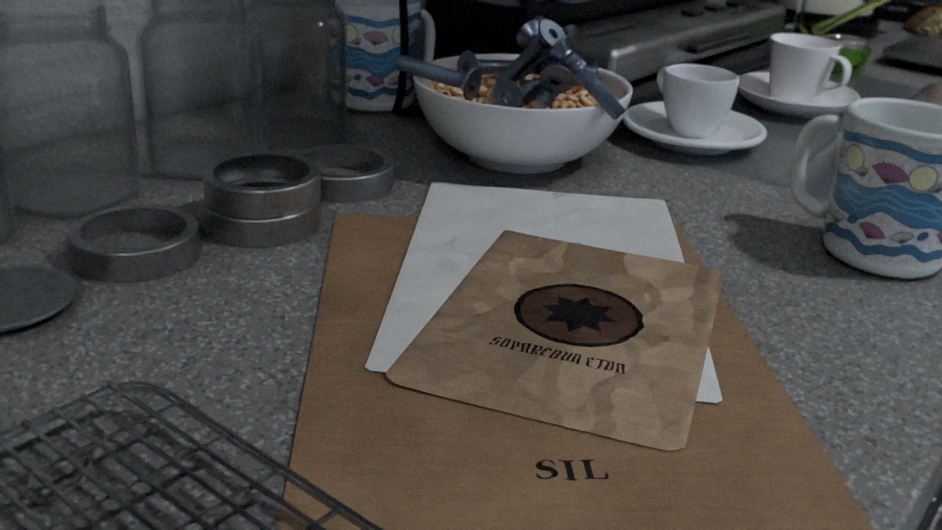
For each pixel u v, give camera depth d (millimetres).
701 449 382
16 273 479
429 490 350
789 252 576
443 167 684
